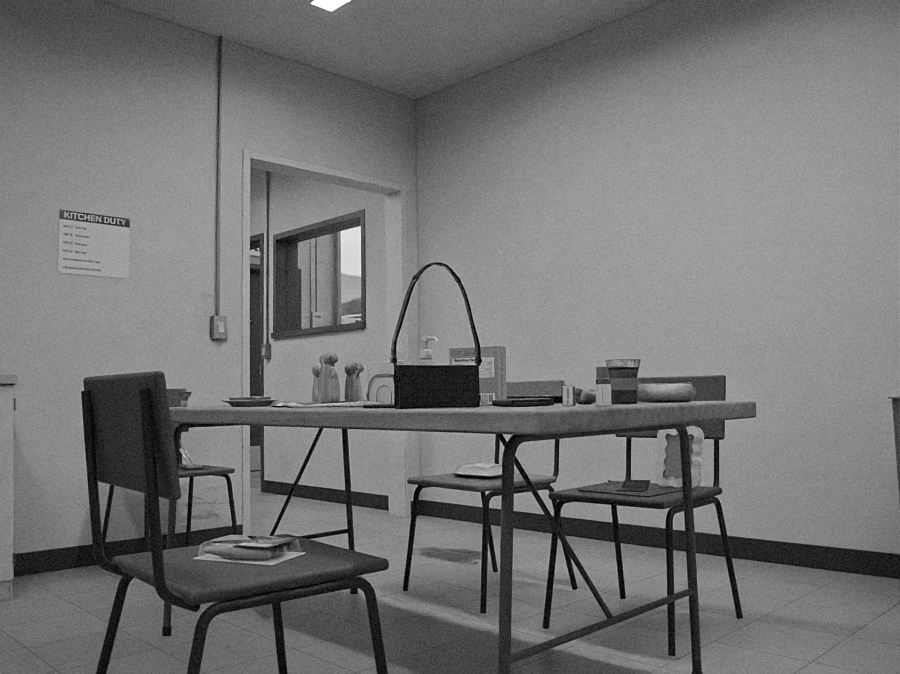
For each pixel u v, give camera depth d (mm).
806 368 3451
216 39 4330
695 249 3854
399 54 4628
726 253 3738
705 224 3820
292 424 2005
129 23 3985
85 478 3709
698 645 2087
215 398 4206
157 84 4076
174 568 1525
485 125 4887
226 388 4255
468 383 1830
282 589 1454
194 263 4168
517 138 4697
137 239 3958
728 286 3725
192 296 4149
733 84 3736
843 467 3323
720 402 1942
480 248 4881
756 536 3582
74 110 3771
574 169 4392
